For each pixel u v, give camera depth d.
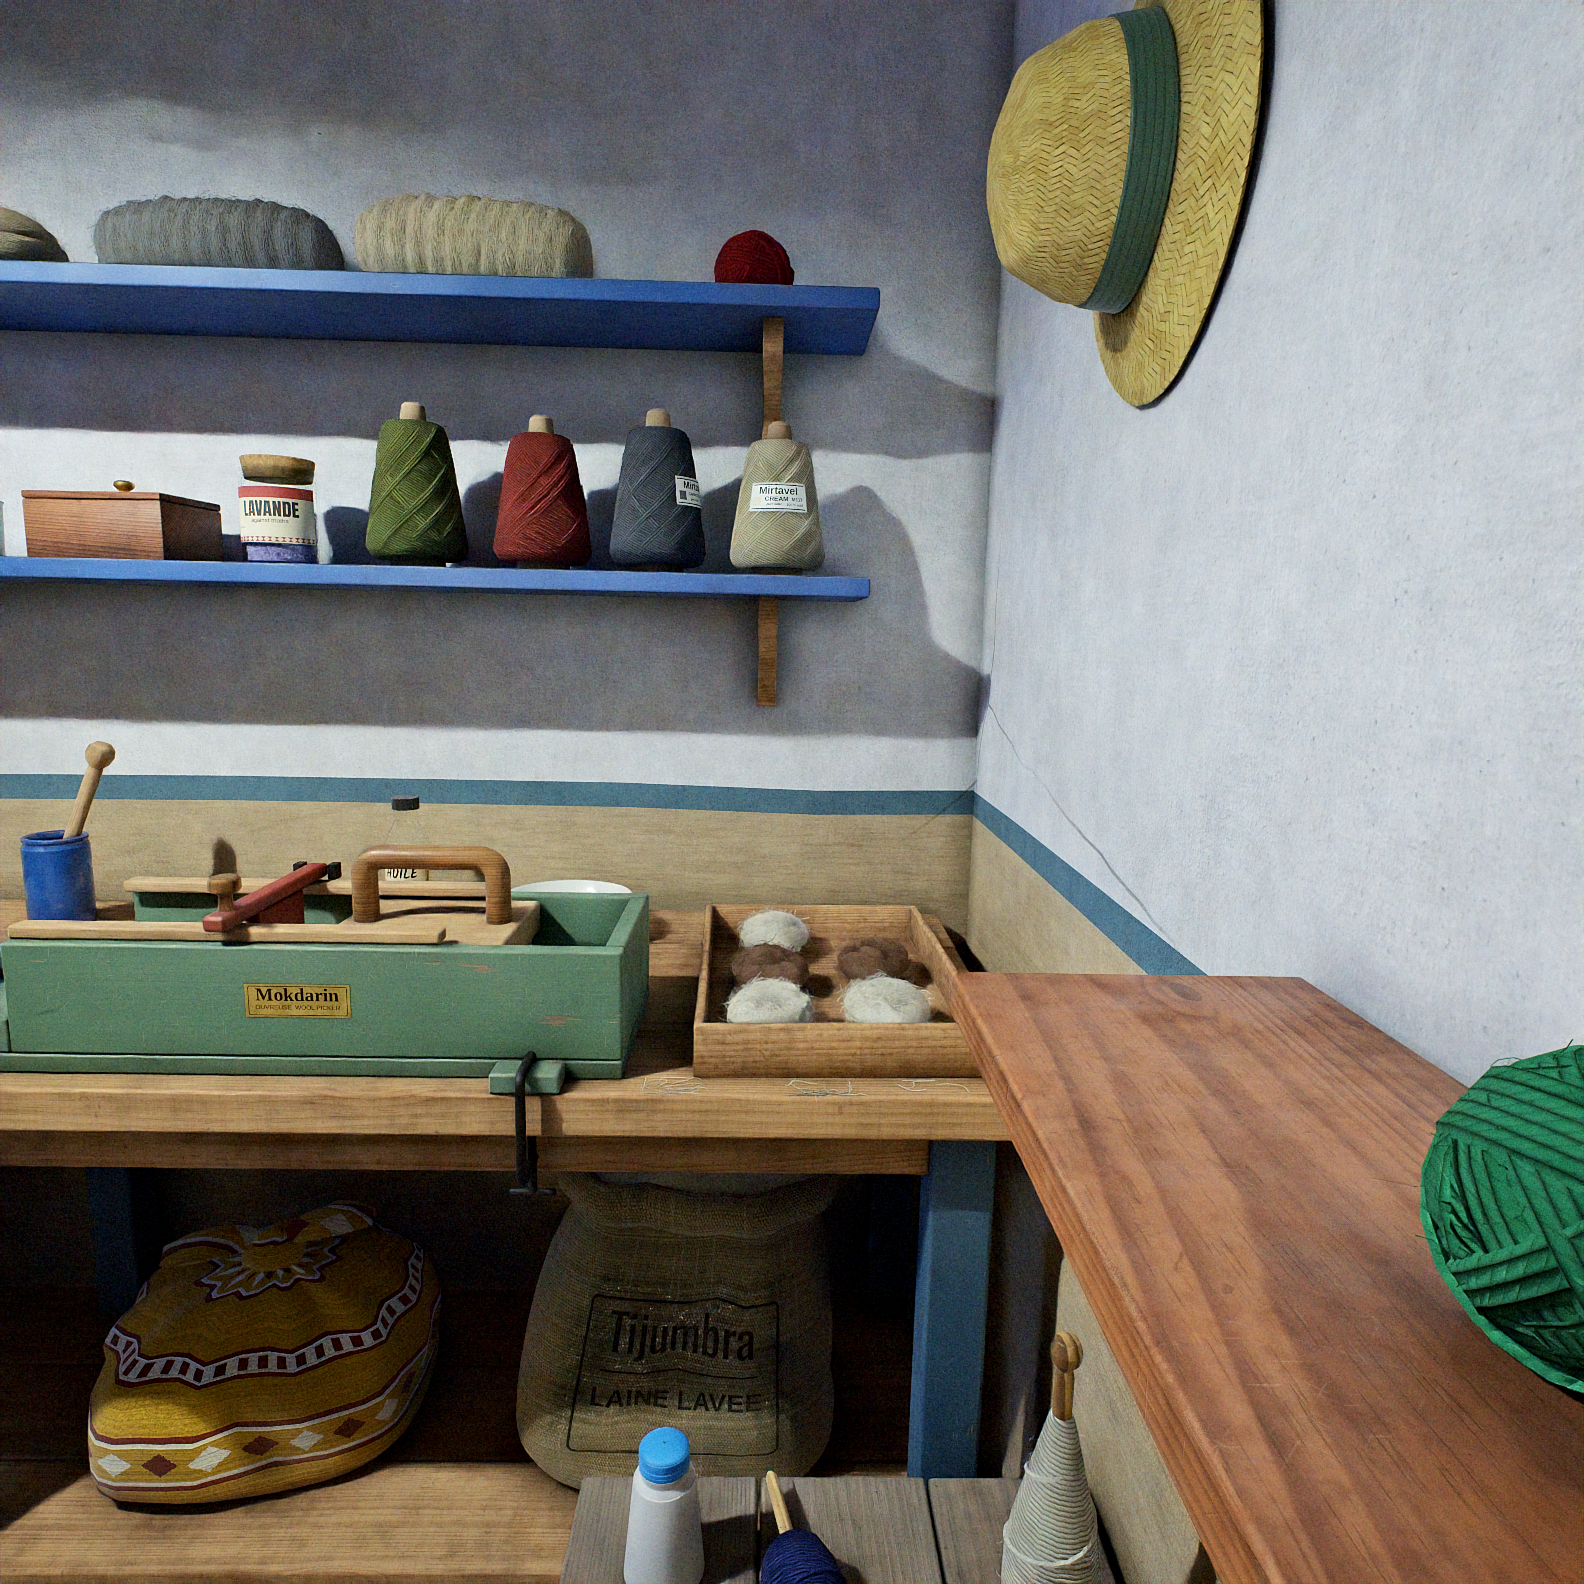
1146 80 0.665
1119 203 0.691
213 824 1.425
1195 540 0.704
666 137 1.294
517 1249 1.541
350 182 1.296
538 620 1.390
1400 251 0.478
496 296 1.132
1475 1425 0.233
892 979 1.024
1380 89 0.496
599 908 1.056
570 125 1.289
